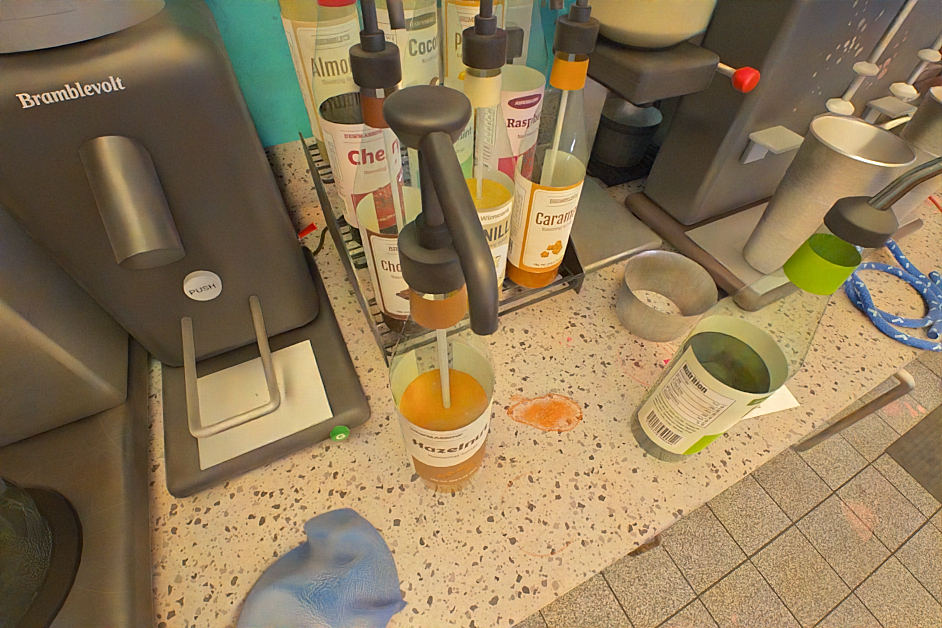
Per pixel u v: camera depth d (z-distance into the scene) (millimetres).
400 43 417
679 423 350
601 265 563
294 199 643
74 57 220
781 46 403
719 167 512
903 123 889
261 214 331
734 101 460
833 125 448
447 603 333
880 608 1072
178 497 355
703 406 320
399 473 399
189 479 353
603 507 382
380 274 401
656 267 530
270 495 383
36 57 214
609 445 420
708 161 516
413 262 178
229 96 269
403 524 370
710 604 1081
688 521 1213
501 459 410
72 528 315
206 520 368
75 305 358
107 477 345
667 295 548
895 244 578
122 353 408
